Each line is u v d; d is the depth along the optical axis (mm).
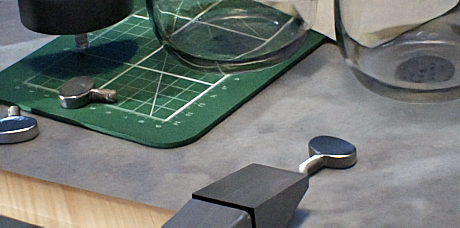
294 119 623
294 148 599
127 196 574
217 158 597
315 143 589
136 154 605
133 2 685
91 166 599
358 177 573
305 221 545
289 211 534
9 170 601
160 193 574
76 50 702
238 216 501
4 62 703
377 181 568
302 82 656
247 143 606
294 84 655
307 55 682
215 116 625
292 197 535
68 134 627
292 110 631
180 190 575
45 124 638
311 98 640
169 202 567
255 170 548
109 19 667
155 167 594
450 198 552
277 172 546
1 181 551
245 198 515
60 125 636
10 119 632
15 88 668
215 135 615
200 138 614
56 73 679
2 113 651
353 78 655
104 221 521
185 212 506
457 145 590
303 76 662
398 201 553
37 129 627
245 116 629
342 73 661
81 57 694
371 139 601
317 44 688
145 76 668
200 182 579
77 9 657
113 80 667
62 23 660
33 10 663
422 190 559
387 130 607
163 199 569
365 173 575
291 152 596
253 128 618
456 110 618
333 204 555
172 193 573
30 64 691
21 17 678
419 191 559
